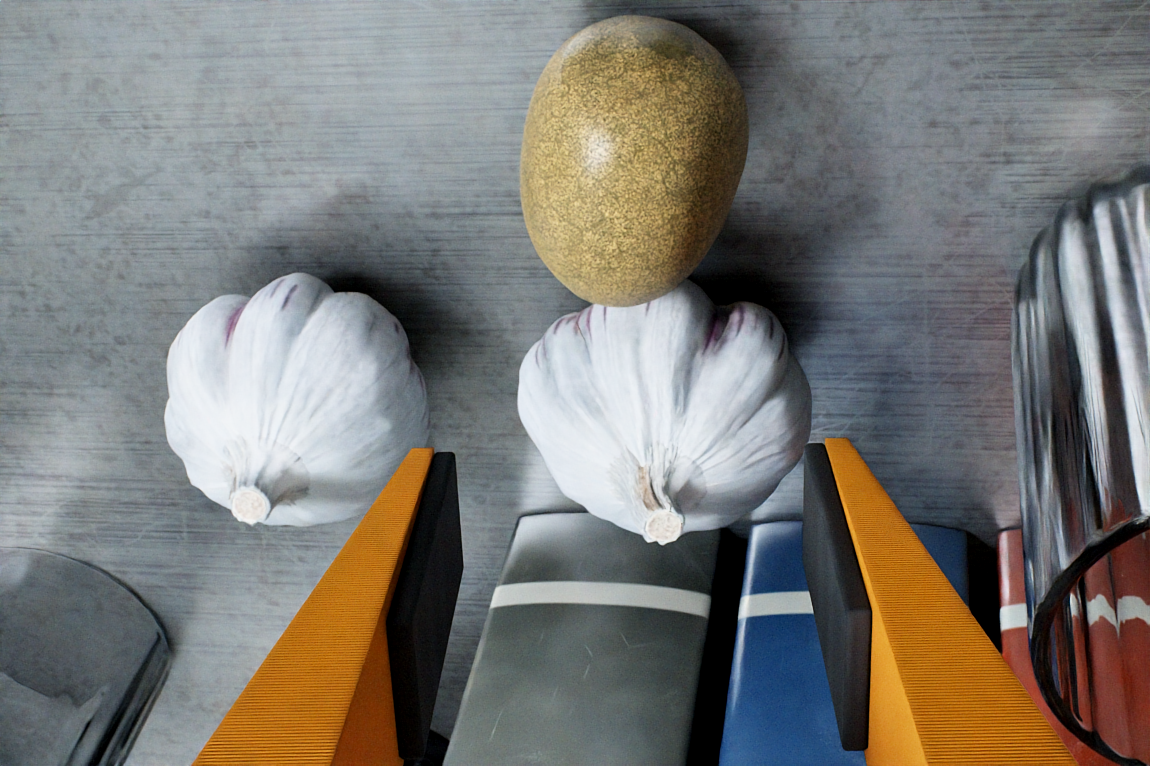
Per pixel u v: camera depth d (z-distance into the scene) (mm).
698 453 298
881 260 317
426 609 128
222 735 102
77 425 382
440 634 136
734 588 382
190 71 315
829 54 291
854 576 124
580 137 260
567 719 322
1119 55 282
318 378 312
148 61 315
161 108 321
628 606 346
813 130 301
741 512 316
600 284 275
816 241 316
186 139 325
